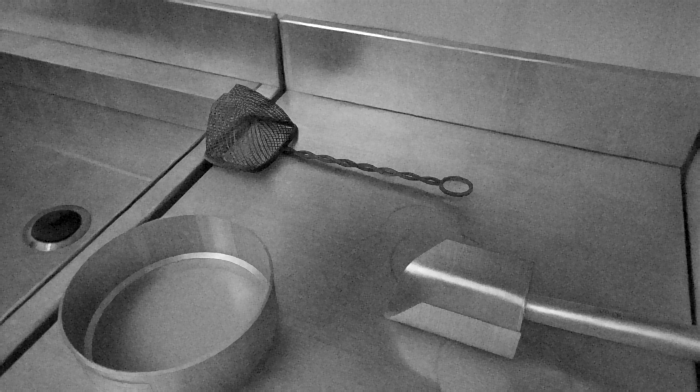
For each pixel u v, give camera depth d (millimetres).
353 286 476
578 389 400
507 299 459
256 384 406
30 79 849
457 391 400
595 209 549
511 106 626
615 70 561
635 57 561
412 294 467
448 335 418
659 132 581
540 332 438
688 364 416
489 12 589
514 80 606
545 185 578
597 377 408
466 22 605
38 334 455
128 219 546
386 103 690
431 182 569
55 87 837
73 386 407
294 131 646
